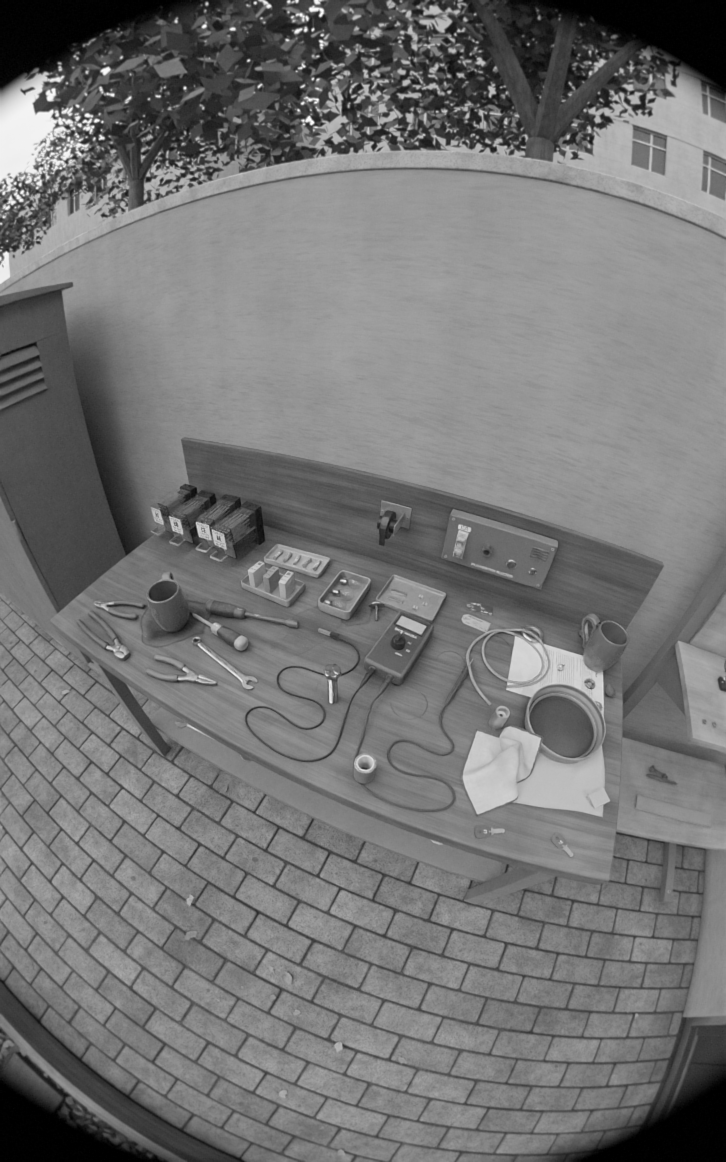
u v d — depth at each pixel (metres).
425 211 0.616
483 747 0.706
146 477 1.522
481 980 0.845
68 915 0.852
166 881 1.046
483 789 0.640
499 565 0.935
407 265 0.714
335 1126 0.423
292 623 0.912
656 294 0.530
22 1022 0.415
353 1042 0.687
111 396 1.319
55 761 1.303
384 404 0.958
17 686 1.545
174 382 1.165
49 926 0.793
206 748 1.290
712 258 0.413
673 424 0.675
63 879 0.950
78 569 1.411
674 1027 0.517
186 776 1.366
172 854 1.125
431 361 0.842
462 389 0.855
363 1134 0.398
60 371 1.030
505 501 0.983
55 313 0.900
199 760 1.426
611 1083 0.416
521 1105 0.438
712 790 0.931
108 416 1.396
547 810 0.608
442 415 0.916
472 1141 0.342
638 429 0.724
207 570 1.059
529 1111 0.410
